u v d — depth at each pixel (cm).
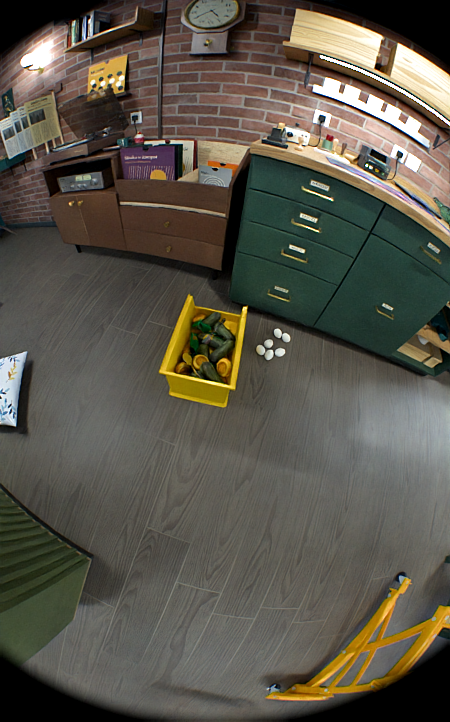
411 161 57.3
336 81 38.6
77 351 109.0
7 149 69.5
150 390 102.7
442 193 59.7
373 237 63.9
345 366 117.6
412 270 65.4
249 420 99.5
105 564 60.0
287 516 78.3
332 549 68.8
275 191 65.0
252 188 68.4
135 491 79.7
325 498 82.2
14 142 70.7
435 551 55.4
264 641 41.9
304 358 117.9
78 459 82.6
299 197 63.8
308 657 31.0
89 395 98.2
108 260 146.9
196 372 94.3
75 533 64.9
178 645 39.4
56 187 100.6
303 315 112.7
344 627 40.7
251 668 29.9
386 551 64.0
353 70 26.2
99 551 62.9
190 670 28.6
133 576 59.2
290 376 112.0
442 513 69.0
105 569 58.6
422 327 92.2
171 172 85.5
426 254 56.5
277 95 58.4
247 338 121.1
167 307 127.5
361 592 52.7
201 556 67.9
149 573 61.1
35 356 104.7
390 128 48.8
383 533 70.0
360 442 96.0
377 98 36.6
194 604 54.6
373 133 56.7
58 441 84.9
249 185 66.0
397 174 68.9
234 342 117.6
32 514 62.9
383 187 48.6
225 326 119.2
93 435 89.2
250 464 89.7
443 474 83.0
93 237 125.7
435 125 30.0
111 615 44.8
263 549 70.5
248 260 95.9
